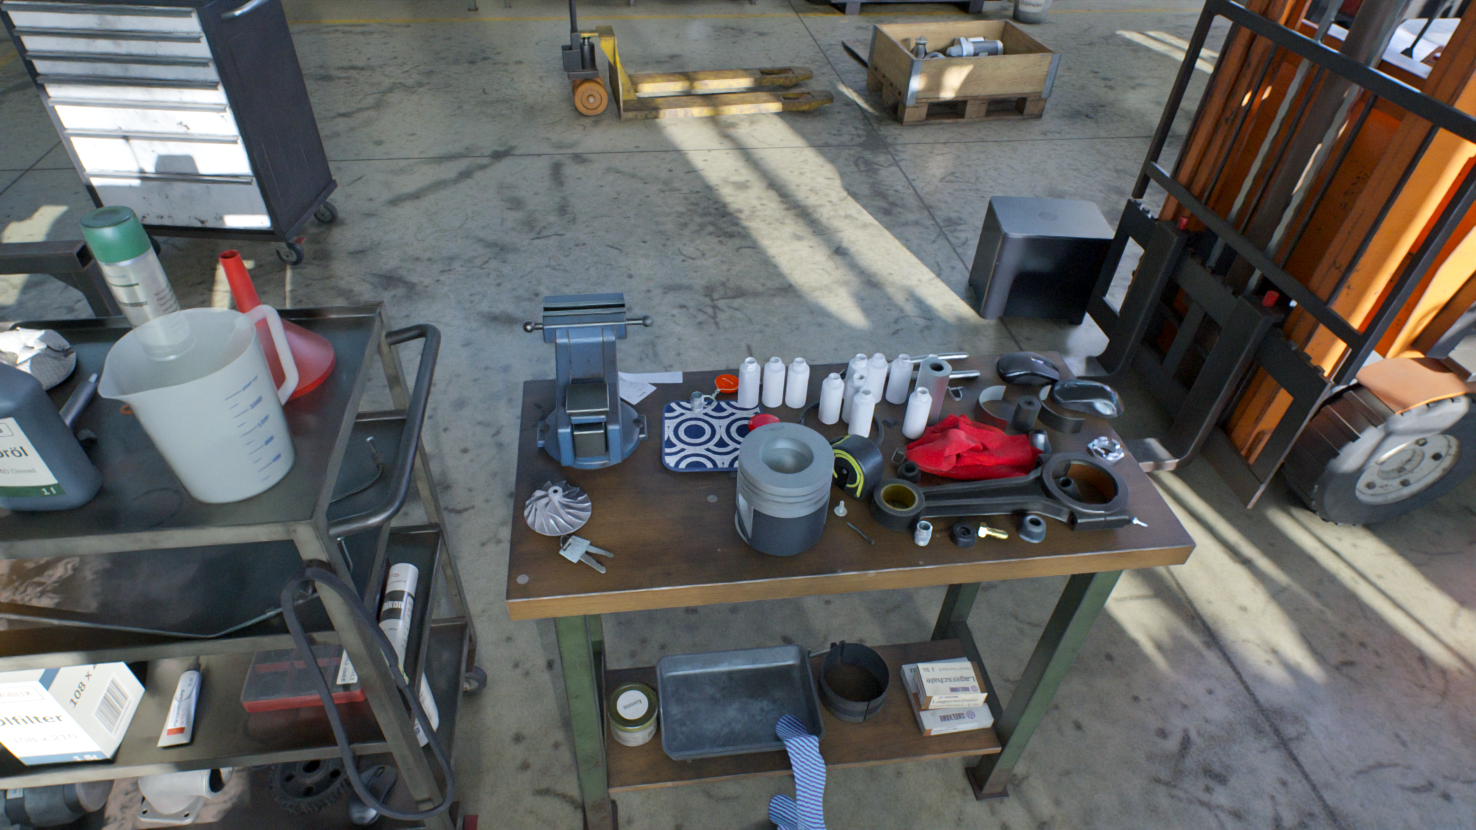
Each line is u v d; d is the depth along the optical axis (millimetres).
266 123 2927
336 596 1011
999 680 1920
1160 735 1825
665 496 1205
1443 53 1678
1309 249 2172
